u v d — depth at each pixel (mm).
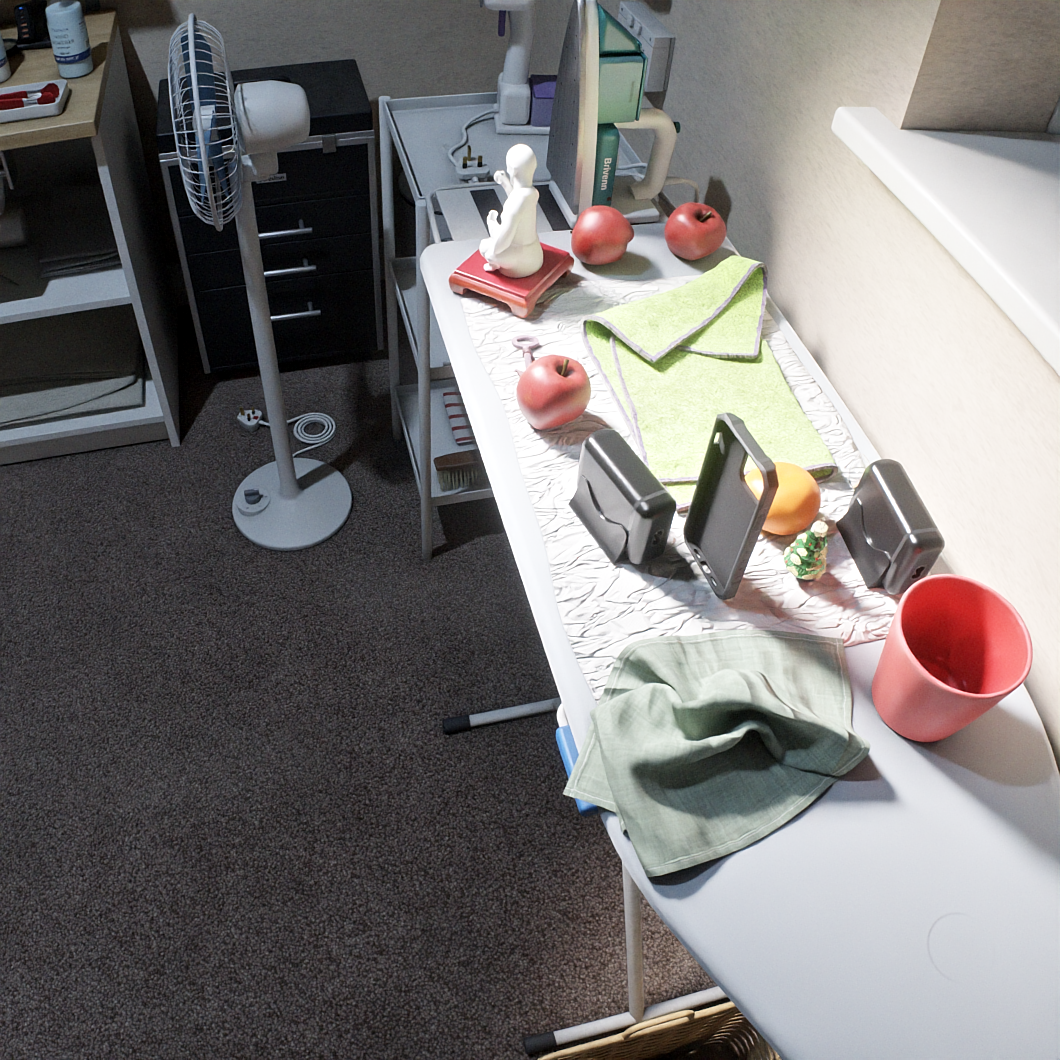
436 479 1841
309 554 1880
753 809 649
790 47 999
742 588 780
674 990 1369
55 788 1520
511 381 930
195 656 1711
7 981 1301
